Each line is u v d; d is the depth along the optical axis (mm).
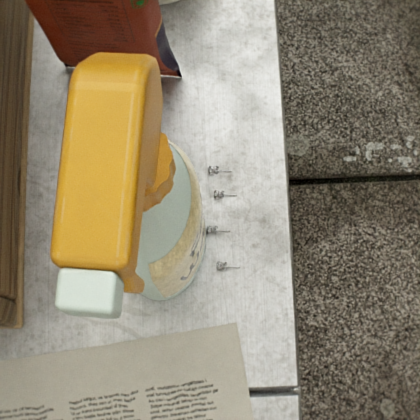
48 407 401
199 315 412
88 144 213
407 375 1174
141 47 376
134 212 212
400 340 1188
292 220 1244
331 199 1251
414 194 1249
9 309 387
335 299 1209
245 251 421
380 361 1181
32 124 444
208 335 409
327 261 1225
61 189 211
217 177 432
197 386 402
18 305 406
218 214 427
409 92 1295
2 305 375
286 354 406
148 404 400
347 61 1313
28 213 430
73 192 210
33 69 453
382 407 1162
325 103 1294
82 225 208
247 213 426
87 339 411
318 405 1166
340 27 1331
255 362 405
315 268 1222
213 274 418
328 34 1328
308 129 1282
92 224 208
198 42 454
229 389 401
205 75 449
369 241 1231
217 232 421
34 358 408
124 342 409
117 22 349
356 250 1228
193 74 449
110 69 219
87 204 209
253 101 444
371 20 1333
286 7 1344
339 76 1306
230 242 422
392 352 1184
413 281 1212
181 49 454
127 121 214
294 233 1238
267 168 433
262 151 435
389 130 1278
